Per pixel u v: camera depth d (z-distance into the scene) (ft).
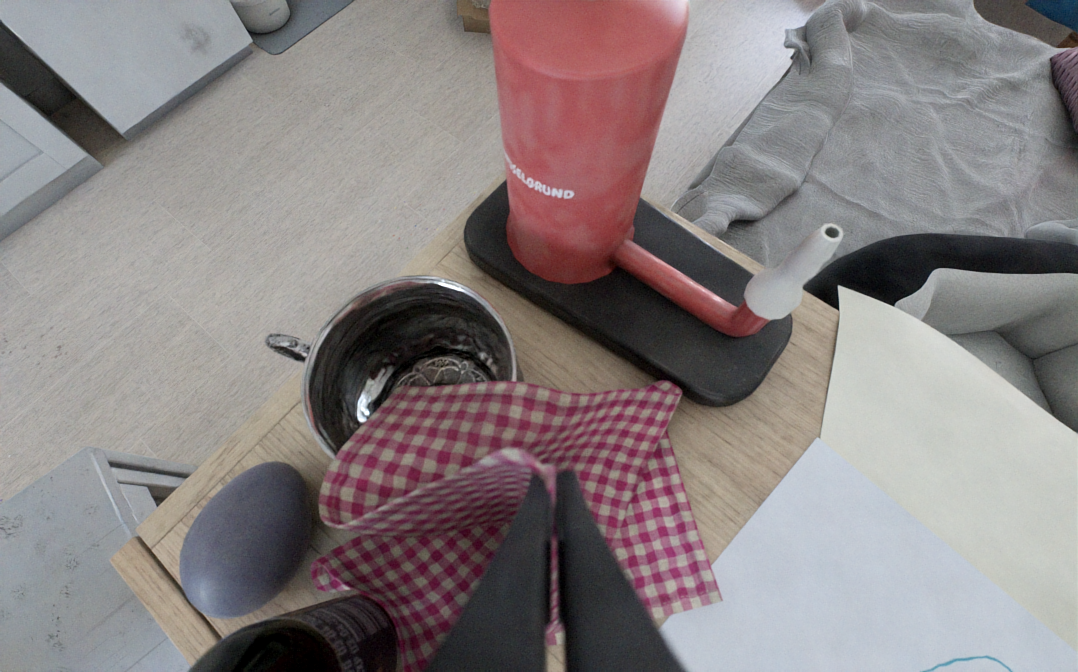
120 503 1.397
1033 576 0.872
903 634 0.844
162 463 1.711
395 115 5.156
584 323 1.016
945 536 0.902
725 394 0.940
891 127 3.047
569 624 0.218
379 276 4.409
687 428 0.996
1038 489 0.921
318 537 0.940
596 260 0.998
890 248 2.037
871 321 1.077
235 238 4.622
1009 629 0.841
